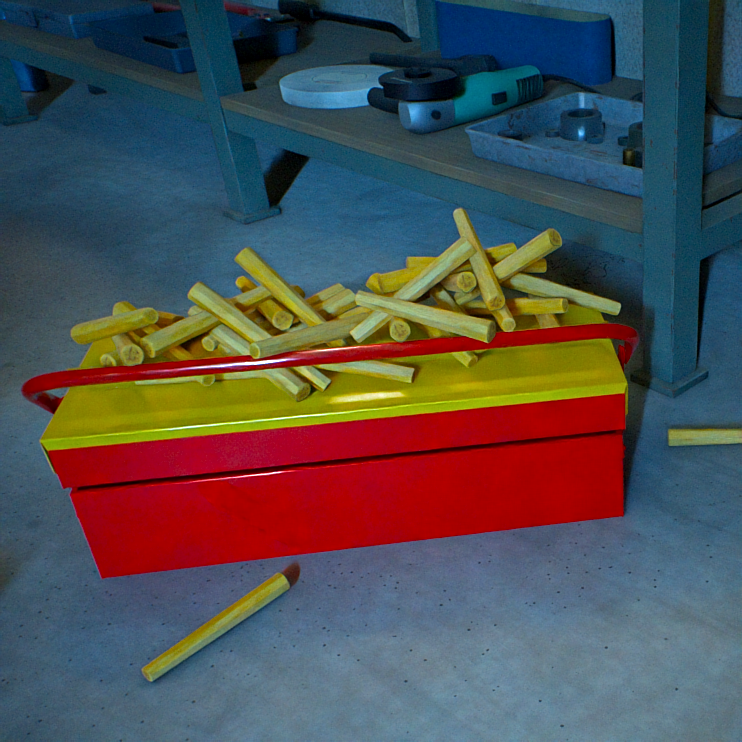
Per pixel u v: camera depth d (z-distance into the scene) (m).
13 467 1.204
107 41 2.047
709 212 1.294
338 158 1.607
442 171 1.444
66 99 2.651
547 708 0.864
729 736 0.834
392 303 0.987
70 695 0.895
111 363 0.990
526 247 0.991
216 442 0.963
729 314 1.506
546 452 1.030
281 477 0.996
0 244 1.805
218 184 2.067
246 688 0.895
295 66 1.953
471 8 1.881
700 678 0.888
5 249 1.785
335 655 0.925
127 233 1.843
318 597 0.993
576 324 1.070
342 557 1.045
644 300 1.278
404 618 0.964
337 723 0.857
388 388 0.991
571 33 1.751
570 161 1.330
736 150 1.388
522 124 1.511
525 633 0.942
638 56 1.835
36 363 1.425
